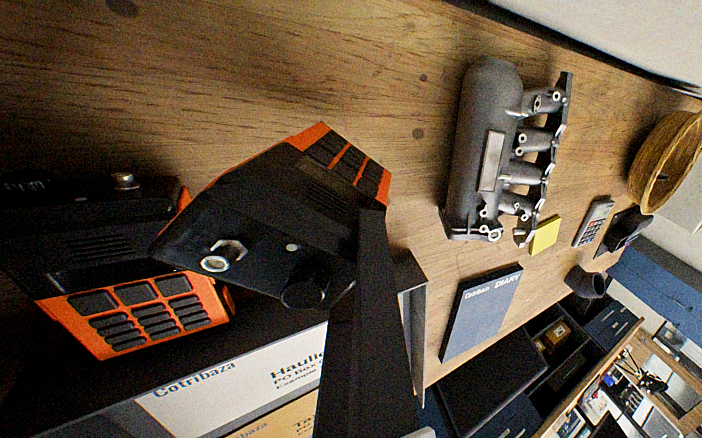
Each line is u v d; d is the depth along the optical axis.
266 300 0.239
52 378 0.167
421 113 0.253
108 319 0.156
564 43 0.433
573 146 0.454
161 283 0.163
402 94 0.234
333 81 0.198
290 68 0.179
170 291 0.168
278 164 0.105
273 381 0.291
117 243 0.141
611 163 0.589
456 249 0.391
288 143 0.122
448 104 0.266
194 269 0.085
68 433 0.180
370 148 0.239
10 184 0.119
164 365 0.184
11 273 0.125
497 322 0.584
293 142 0.131
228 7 0.150
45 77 0.126
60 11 0.121
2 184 0.119
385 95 0.225
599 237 0.803
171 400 0.232
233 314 0.214
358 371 0.070
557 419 1.666
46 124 0.132
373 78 0.213
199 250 0.084
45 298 0.136
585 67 0.371
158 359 0.186
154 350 0.190
